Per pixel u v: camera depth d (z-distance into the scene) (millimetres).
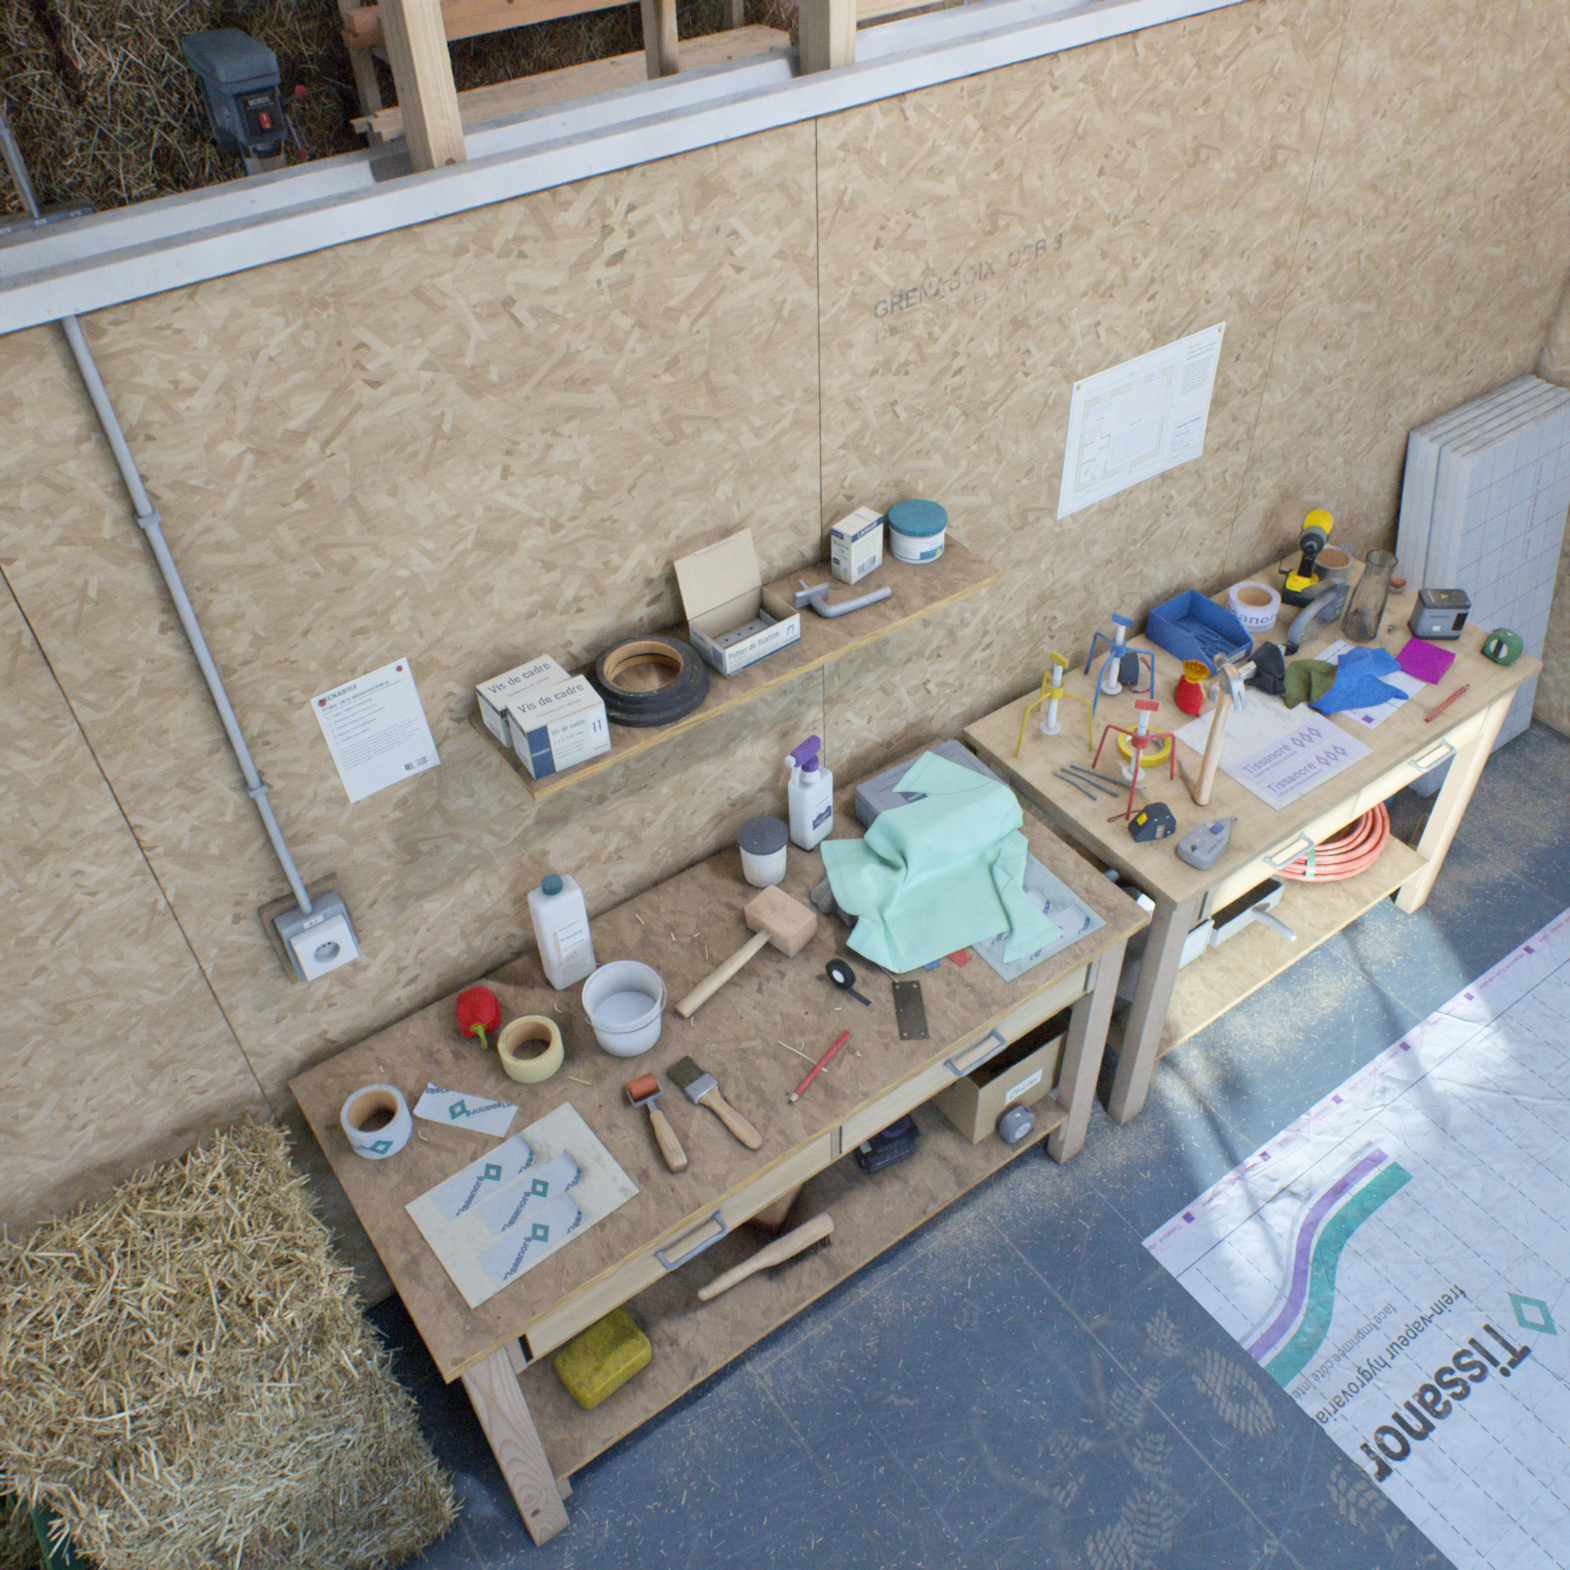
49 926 1912
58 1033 2020
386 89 4531
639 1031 2312
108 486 1632
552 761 2034
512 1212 2144
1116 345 2599
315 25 4279
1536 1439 2645
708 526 2235
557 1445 2476
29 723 1734
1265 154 2553
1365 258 2933
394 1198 2170
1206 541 3179
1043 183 2260
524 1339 2167
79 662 1729
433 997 2461
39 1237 2130
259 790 1972
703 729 2498
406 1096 2307
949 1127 2936
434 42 1588
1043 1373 2754
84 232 1550
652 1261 2198
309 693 1956
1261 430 3060
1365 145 2718
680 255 1925
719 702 2161
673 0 2398
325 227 1588
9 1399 1933
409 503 1884
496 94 4418
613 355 1949
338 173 1678
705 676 2185
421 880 2286
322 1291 2035
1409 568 3635
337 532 1844
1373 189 2814
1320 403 3145
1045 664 3058
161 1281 2057
